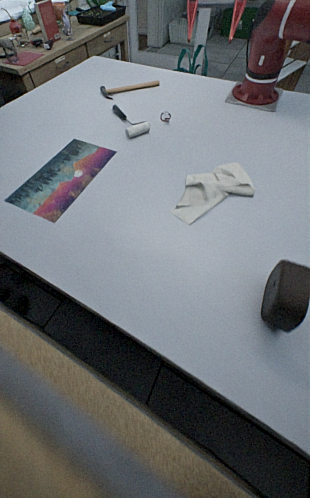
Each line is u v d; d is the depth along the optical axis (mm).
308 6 747
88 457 50
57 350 365
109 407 320
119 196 746
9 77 1432
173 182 779
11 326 388
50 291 1326
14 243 645
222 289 547
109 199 739
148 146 910
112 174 813
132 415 315
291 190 740
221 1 525
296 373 446
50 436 51
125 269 586
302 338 481
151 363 1096
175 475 282
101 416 315
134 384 1050
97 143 933
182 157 861
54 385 337
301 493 854
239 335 487
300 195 725
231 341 480
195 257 601
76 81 1309
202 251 612
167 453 293
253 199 721
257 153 861
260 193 736
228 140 918
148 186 770
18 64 1335
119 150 899
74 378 341
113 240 641
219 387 435
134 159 862
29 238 654
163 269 583
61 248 631
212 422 967
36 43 1497
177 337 487
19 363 90
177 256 605
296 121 986
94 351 1134
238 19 485
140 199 735
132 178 797
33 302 1291
